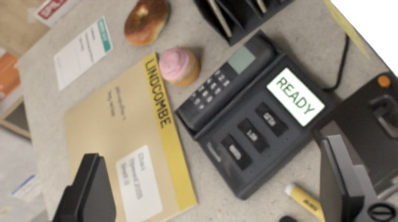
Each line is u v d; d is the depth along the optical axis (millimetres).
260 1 770
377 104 554
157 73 852
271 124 665
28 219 1671
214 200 698
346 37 683
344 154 170
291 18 755
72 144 896
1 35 1111
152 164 776
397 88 546
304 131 638
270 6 782
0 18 1078
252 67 696
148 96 841
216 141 705
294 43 734
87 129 890
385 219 141
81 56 997
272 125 663
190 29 862
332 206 168
